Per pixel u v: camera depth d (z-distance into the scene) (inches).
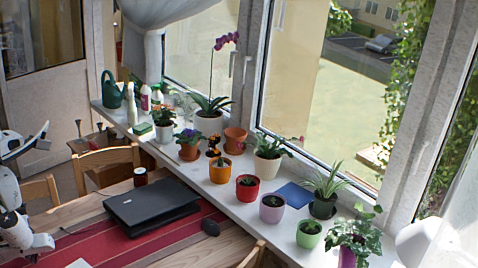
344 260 56.04
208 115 79.01
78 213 65.35
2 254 50.91
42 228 61.63
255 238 66.81
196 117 77.35
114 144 91.94
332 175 65.28
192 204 69.05
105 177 86.18
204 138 73.41
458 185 34.85
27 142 31.24
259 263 63.67
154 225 64.07
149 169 94.09
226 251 63.75
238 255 63.49
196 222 67.58
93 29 108.59
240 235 66.83
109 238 62.12
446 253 44.46
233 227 68.00
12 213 45.01
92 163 73.33
